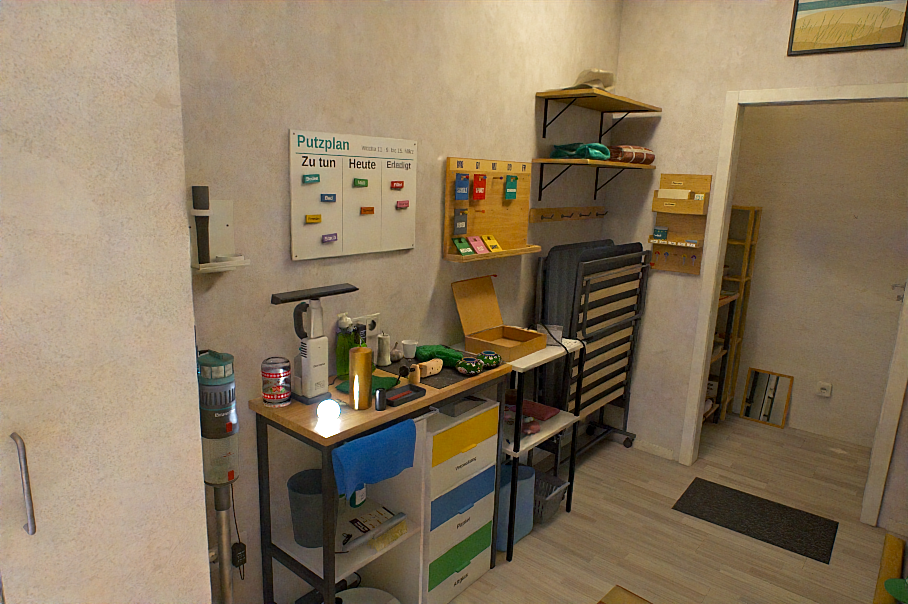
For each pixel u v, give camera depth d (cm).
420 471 200.2
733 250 406.7
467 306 253.8
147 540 112.7
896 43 252.9
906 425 271.9
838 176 361.9
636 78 328.0
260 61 167.9
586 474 325.8
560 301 301.2
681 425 340.4
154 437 110.4
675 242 317.8
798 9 274.5
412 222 224.7
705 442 371.4
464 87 236.9
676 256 326.8
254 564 196.0
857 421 374.3
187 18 150.6
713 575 245.2
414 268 232.1
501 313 284.8
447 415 213.8
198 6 152.2
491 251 255.1
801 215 377.7
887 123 342.9
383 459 169.6
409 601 214.0
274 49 170.6
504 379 225.2
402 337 233.4
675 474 329.3
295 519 188.2
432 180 231.6
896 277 350.8
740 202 399.5
